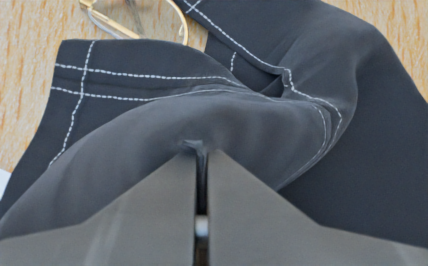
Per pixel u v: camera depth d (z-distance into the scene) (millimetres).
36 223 213
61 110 301
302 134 194
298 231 96
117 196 164
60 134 297
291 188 268
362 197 273
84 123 299
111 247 89
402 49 326
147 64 294
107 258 86
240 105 158
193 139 133
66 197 198
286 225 98
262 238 93
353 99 241
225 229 96
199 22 316
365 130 289
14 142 302
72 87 301
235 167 125
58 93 302
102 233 94
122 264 85
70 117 300
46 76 313
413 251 90
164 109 156
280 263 86
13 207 231
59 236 92
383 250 90
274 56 294
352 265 86
